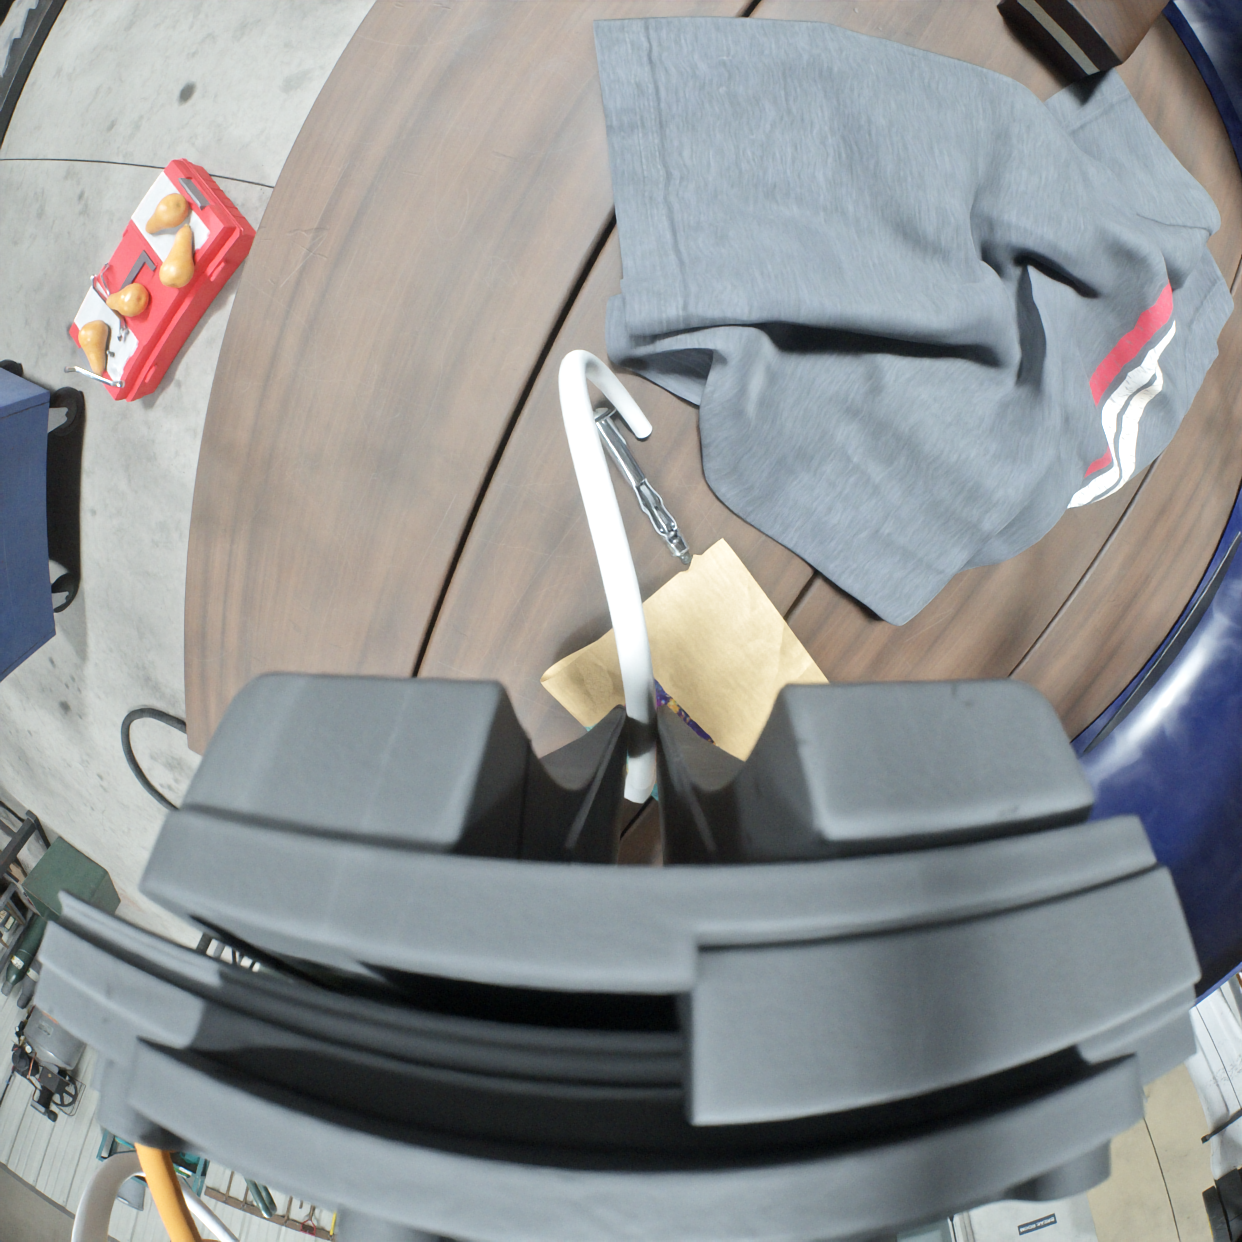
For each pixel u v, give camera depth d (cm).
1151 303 13.7
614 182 16.5
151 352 75.9
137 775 143.9
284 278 17.8
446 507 23.2
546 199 17.0
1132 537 23.3
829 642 26.6
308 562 24.4
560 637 26.4
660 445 22.0
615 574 11.7
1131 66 9.6
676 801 8.7
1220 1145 9.2
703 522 23.6
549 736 29.4
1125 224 12.5
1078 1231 89.6
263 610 25.6
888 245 16.9
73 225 62.6
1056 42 9.7
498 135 15.5
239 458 21.6
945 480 19.5
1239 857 17.8
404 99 14.3
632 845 34.0
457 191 16.6
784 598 25.4
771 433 20.7
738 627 25.5
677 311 16.2
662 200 16.9
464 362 20.2
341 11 50.8
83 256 67.7
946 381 19.3
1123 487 21.9
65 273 68.5
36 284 67.3
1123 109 11.3
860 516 22.3
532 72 14.1
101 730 138.3
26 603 84.6
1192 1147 61.6
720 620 25.2
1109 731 29.7
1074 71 10.6
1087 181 13.3
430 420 21.3
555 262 18.3
